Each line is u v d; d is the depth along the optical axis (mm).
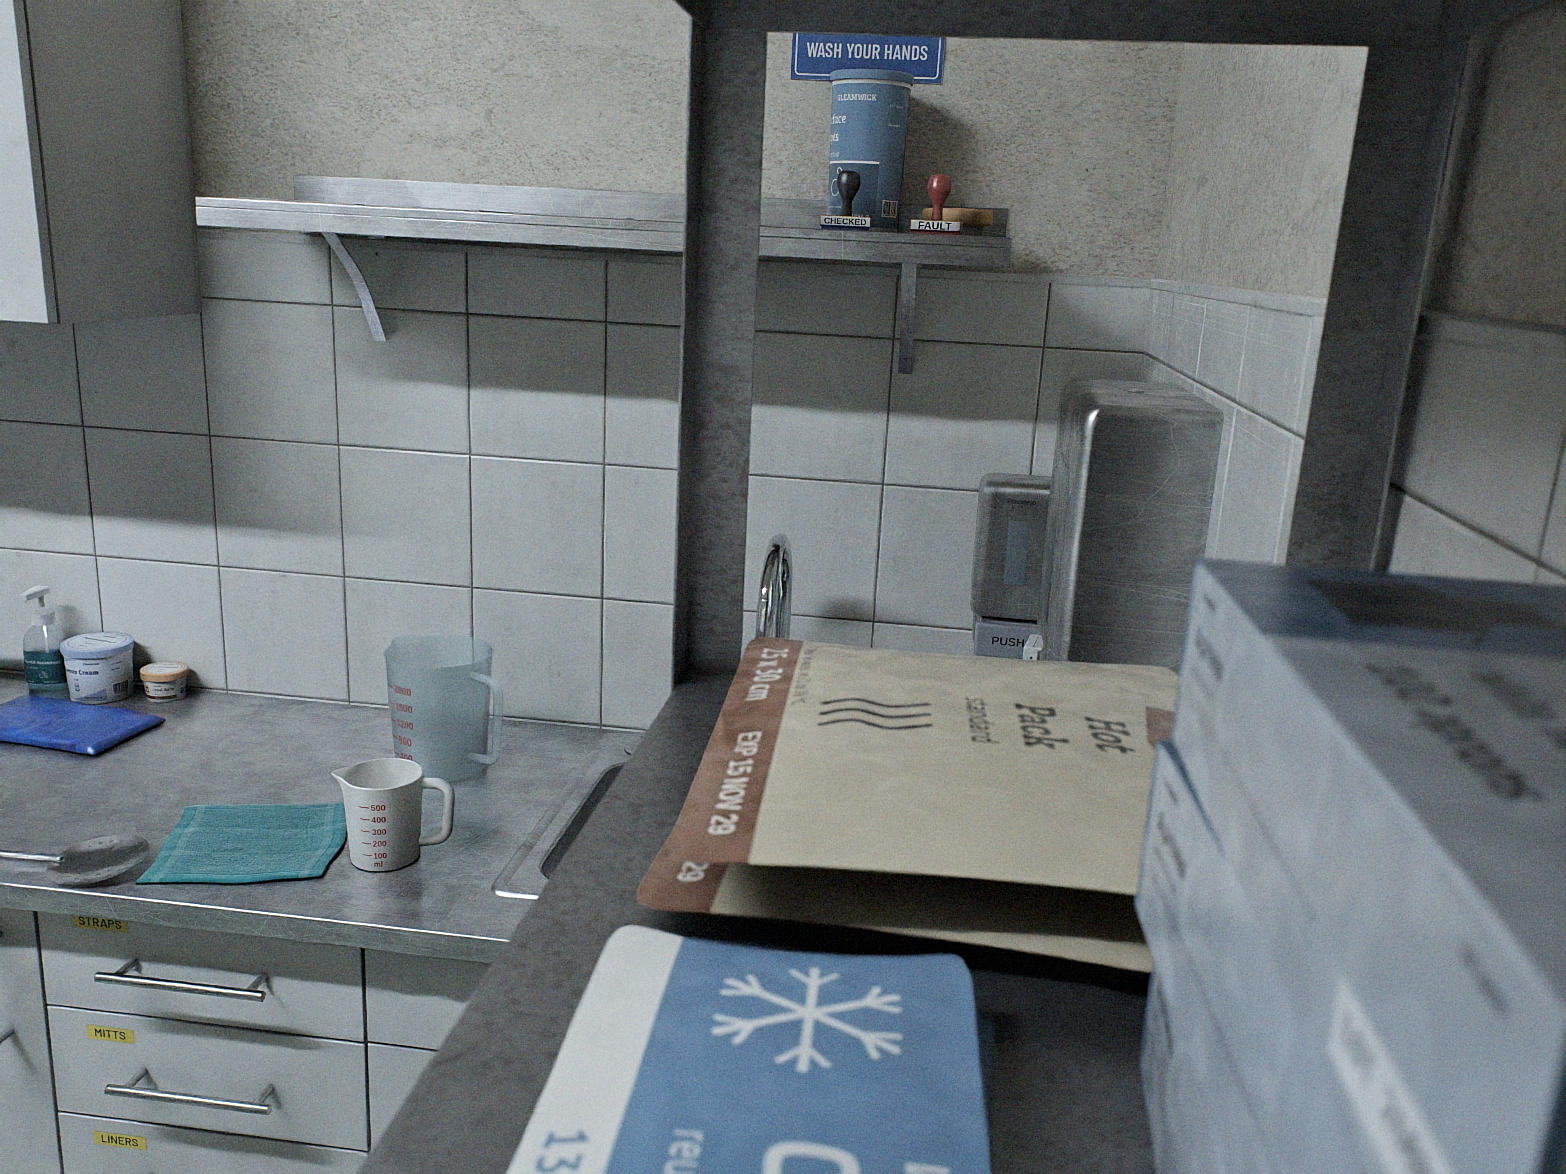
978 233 1616
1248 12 687
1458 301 666
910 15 710
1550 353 547
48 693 1995
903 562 1828
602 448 1848
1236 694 330
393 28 1744
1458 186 680
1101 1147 399
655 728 721
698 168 740
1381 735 249
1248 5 686
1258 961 294
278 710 1970
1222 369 1199
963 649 1849
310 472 1919
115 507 1977
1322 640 311
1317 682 279
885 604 1848
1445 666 296
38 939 1497
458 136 1768
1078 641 1242
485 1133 392
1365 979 225
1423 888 204
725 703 654
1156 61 1625
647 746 695
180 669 1986
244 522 1954
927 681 669
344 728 1912
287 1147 1520
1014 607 1731
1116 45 1627
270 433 1912
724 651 822
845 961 453
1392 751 241
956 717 615
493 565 1916
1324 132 944
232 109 1802
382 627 1967
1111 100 1644
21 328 1924
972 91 1663
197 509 1960
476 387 1850
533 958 487
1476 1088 180
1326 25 684
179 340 1894
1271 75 1128
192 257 1844
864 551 1832
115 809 1619
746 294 763
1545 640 321
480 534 1906
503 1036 439
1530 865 197
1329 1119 245
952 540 1811
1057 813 523
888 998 428
